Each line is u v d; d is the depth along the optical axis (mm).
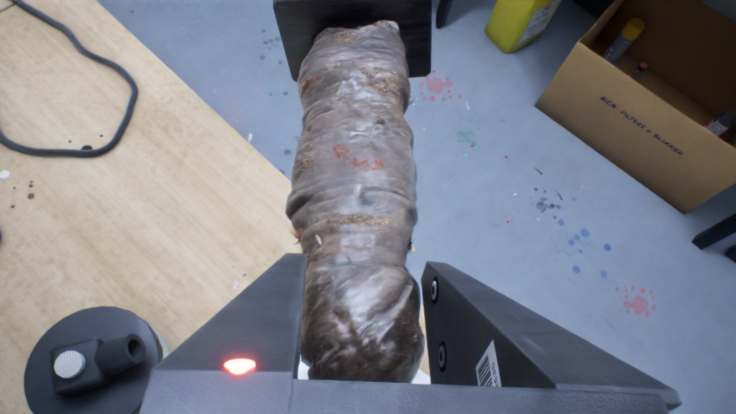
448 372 138
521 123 1723
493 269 1504
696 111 1829
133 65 567
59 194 499
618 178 1683
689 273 1578
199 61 1662
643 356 1456
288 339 89
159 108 550
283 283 127
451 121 1691
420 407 70
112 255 483
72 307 460
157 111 548
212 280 485
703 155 1472
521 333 103
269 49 1715
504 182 1624
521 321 112
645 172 1642
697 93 1818
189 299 475
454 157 1638
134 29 1679
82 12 586
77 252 480
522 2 1647
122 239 490
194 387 72
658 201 1667
